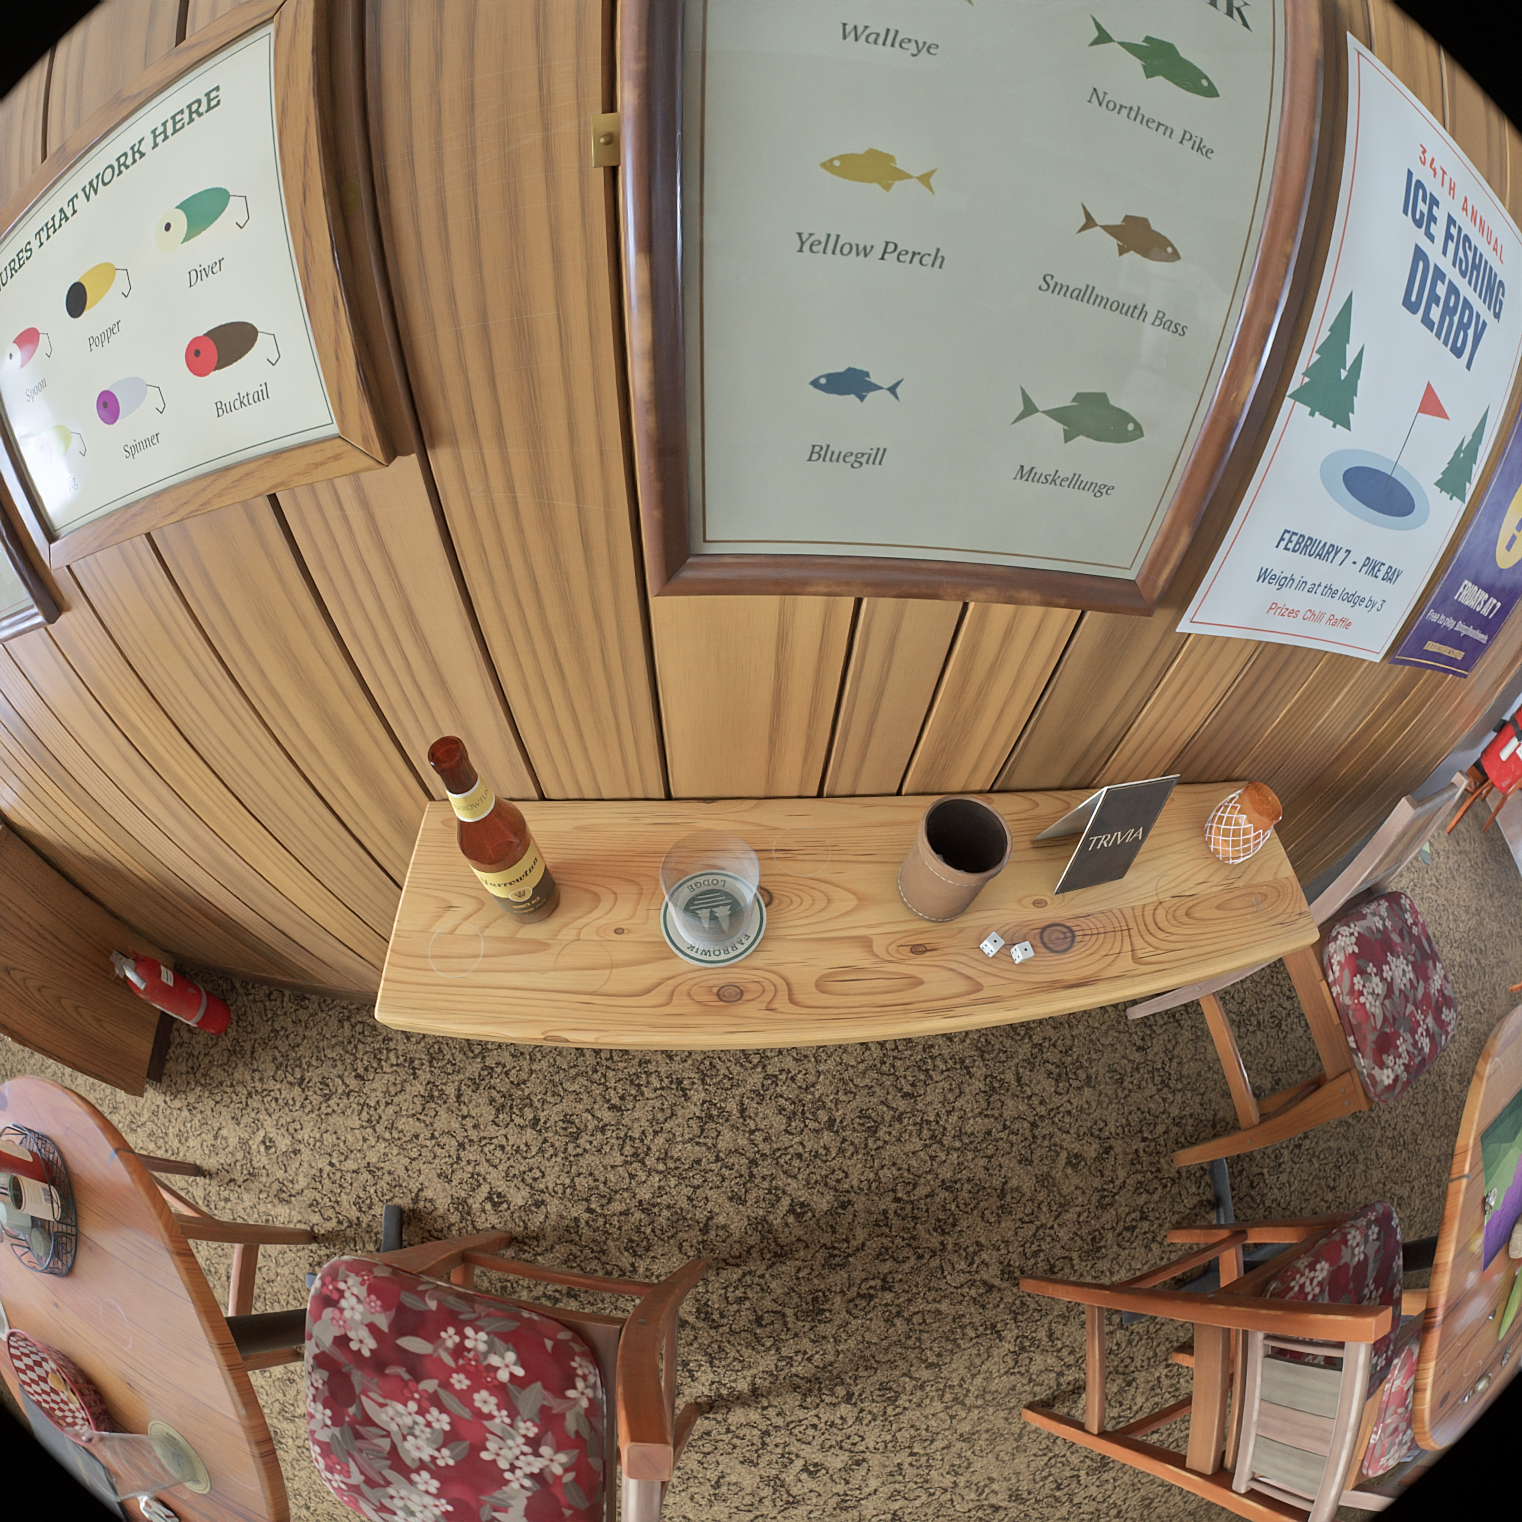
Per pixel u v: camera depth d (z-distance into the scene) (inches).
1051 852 23.46
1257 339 9.25
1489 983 46.79
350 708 19.88
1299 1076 47.68
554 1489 11.54
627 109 6.64
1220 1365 14.49
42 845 30.20
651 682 19.95
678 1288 30.32
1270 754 24.82
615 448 13.39
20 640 13.89
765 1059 54.76
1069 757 24.05
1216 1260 34.78
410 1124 47.38
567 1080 52.37
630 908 21.62
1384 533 13.51
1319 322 8.56
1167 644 18.82
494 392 11.87
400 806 25.07
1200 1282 33.13
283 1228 34.33
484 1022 18.45
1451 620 16.20
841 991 19.79
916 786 25.19
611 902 21.74
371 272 8.89
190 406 9.68
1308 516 13.75
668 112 6.90
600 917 21.33
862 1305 38.68
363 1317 16.20
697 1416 30.00
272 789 23.78
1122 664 19.66
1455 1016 22.71
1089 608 16.65
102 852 30.13
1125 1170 44.86
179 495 11.28
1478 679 19.71
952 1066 54.01
